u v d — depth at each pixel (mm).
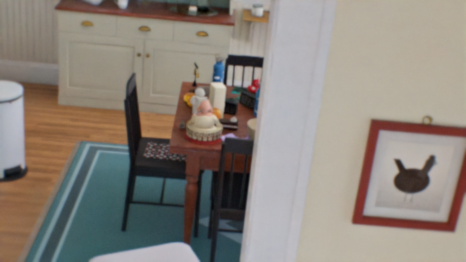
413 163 1537
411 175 1550
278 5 1392
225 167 3671
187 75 5706
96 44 5613
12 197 4384
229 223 4323
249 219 1604
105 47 5620
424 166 1540
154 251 2653
